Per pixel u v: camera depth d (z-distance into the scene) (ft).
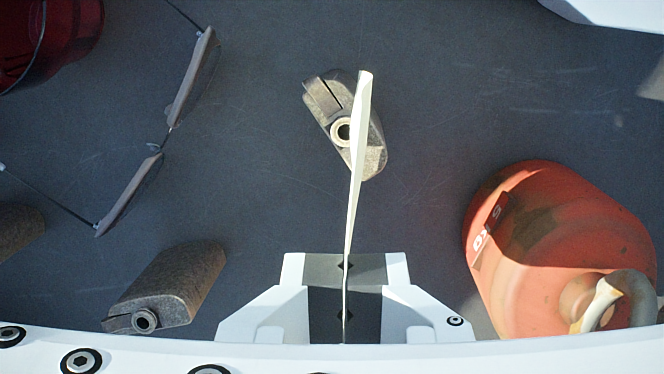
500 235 0.870
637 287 0.653
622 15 0.704
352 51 1.058
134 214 1.165
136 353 0.308
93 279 1.212
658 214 1.101
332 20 1.045
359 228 1.145
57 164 1.148
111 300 1.223
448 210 1.125
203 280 1.018
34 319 1.256
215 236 1.166
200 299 0.978
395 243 1.148
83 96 1.106
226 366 0.302
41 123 1.126
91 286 1.218
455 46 1.043
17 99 1.115
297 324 0.427
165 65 1.082
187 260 1.061
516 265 0.794
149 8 1.054
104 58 1.084
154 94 1.098
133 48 1.076
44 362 0.294
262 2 1.042
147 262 1.192
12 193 1.173
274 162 1.120
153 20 1.060
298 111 1.092
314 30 1.051
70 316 1.244
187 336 1.233
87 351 0.306
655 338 0.303
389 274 0.441
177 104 0.955
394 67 1.061
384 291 0.426
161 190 1.148
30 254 1.209
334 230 1.148
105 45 1.077
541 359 0.298
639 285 0.652
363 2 1.033
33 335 0.317
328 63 1.066
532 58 1.039
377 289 0.430
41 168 1.152
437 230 1.137
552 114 1.064
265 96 1.088
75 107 1.113
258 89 1.085
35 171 1.155
